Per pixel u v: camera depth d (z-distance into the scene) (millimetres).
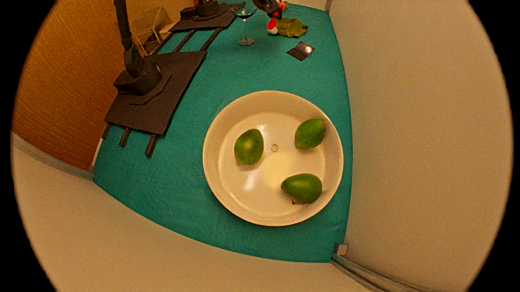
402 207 182
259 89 493
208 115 456
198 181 387
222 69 527
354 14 412
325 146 394
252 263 275
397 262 138
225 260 260
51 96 172
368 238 244
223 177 383
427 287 52
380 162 281
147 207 351
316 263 309
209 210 362
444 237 73
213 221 352
